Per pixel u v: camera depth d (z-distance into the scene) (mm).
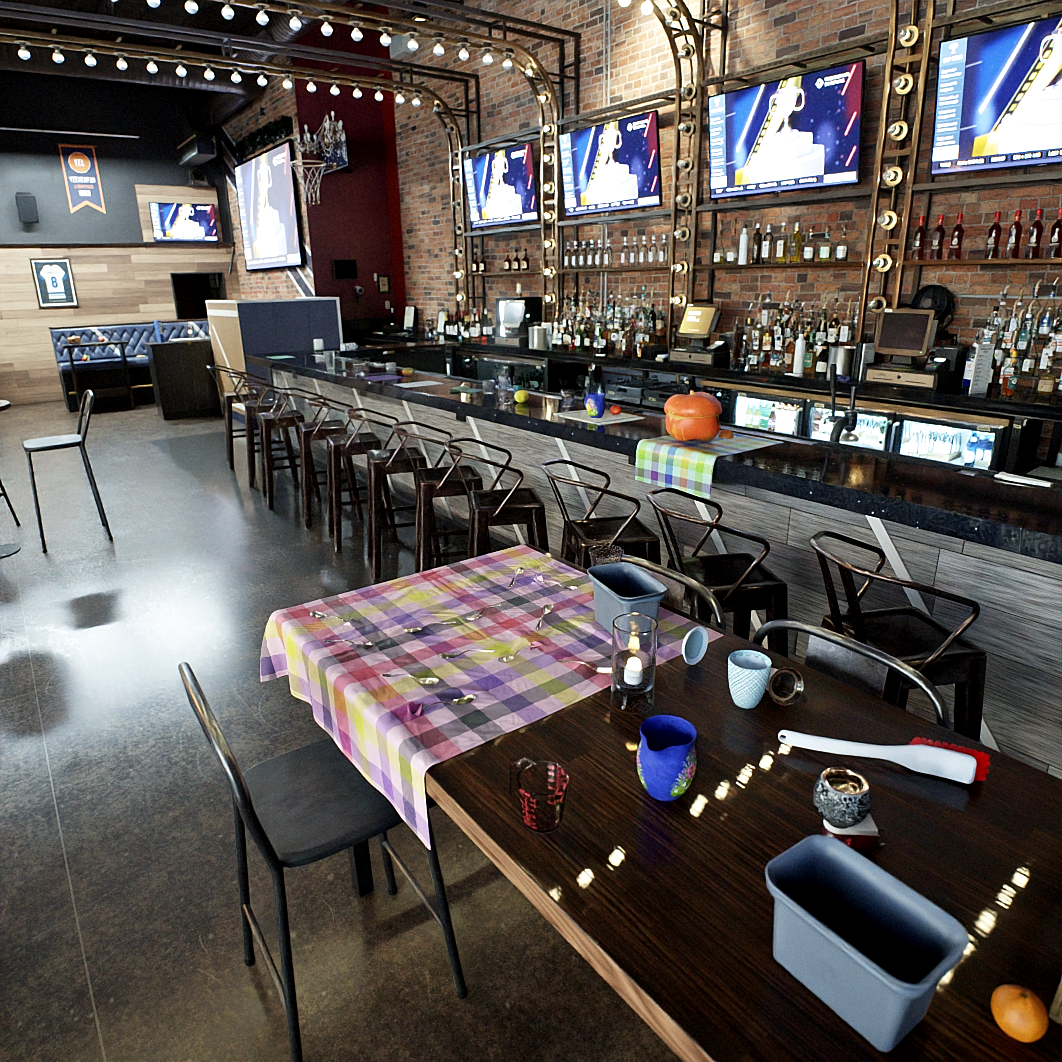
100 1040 1716
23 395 11892
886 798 1202
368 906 2113
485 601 1984
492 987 1858
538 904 1055
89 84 11332
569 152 7139
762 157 5529
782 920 881
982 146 4336
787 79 5163
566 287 8175
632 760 1316
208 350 10238
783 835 1128
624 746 1356
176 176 12434
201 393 10331
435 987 1860
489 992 1845
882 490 2392
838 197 5142
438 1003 1817
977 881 1026
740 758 1315
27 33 5977
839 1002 830
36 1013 1779
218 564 4770
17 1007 1793
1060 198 4334
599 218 7088
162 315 12863
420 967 1917
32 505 6168
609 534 3017
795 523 2904
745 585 2491
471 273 9037
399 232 10904
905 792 1215
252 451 6535
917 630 2150
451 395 4559
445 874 2229
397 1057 1684
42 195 11353
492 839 1135
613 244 7453
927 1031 817
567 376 7839
